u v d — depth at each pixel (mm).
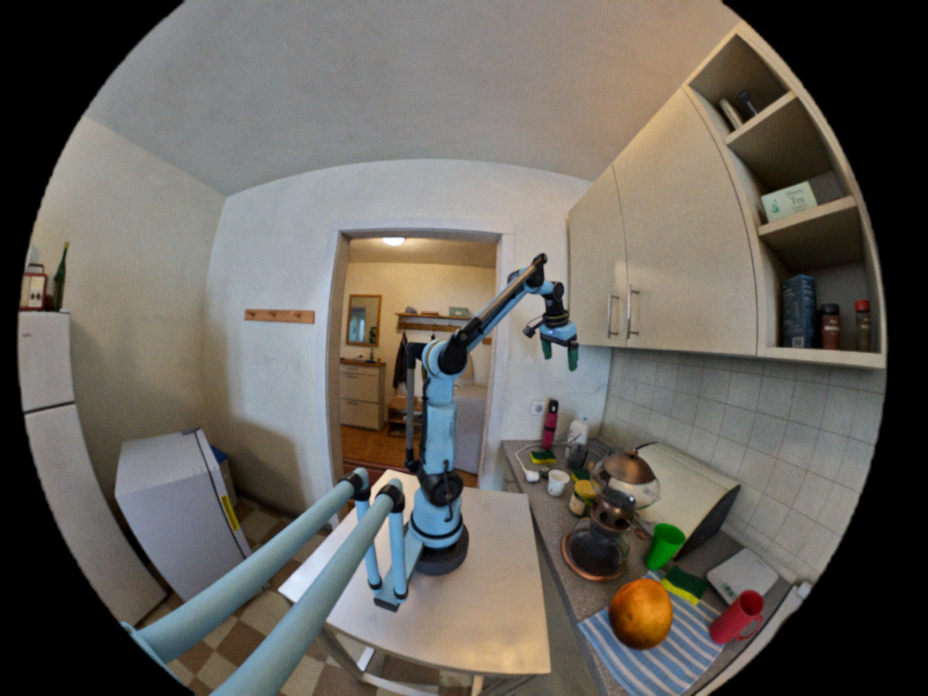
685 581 155
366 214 1010
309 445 1056
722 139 143
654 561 241
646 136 351
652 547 264
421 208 1005
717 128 141
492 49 364
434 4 196
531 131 732
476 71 465
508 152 897
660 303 428
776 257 149
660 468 449
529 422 1030
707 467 358
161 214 546
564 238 998
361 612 198
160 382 704
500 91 546
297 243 1021
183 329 889
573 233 890
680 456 457
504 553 361
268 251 1025
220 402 1064
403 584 192
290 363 1042
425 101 618
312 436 1053
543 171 985
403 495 195
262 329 1040
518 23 246
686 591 132
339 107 596
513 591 263
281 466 1067
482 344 2939
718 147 160
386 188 1004
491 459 1023
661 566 226
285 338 1038
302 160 892
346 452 2119
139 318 546
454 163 993
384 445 2413
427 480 340
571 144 753
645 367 758
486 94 569
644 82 302
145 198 389
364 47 335
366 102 596
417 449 2413
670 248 378
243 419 1062
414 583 278
